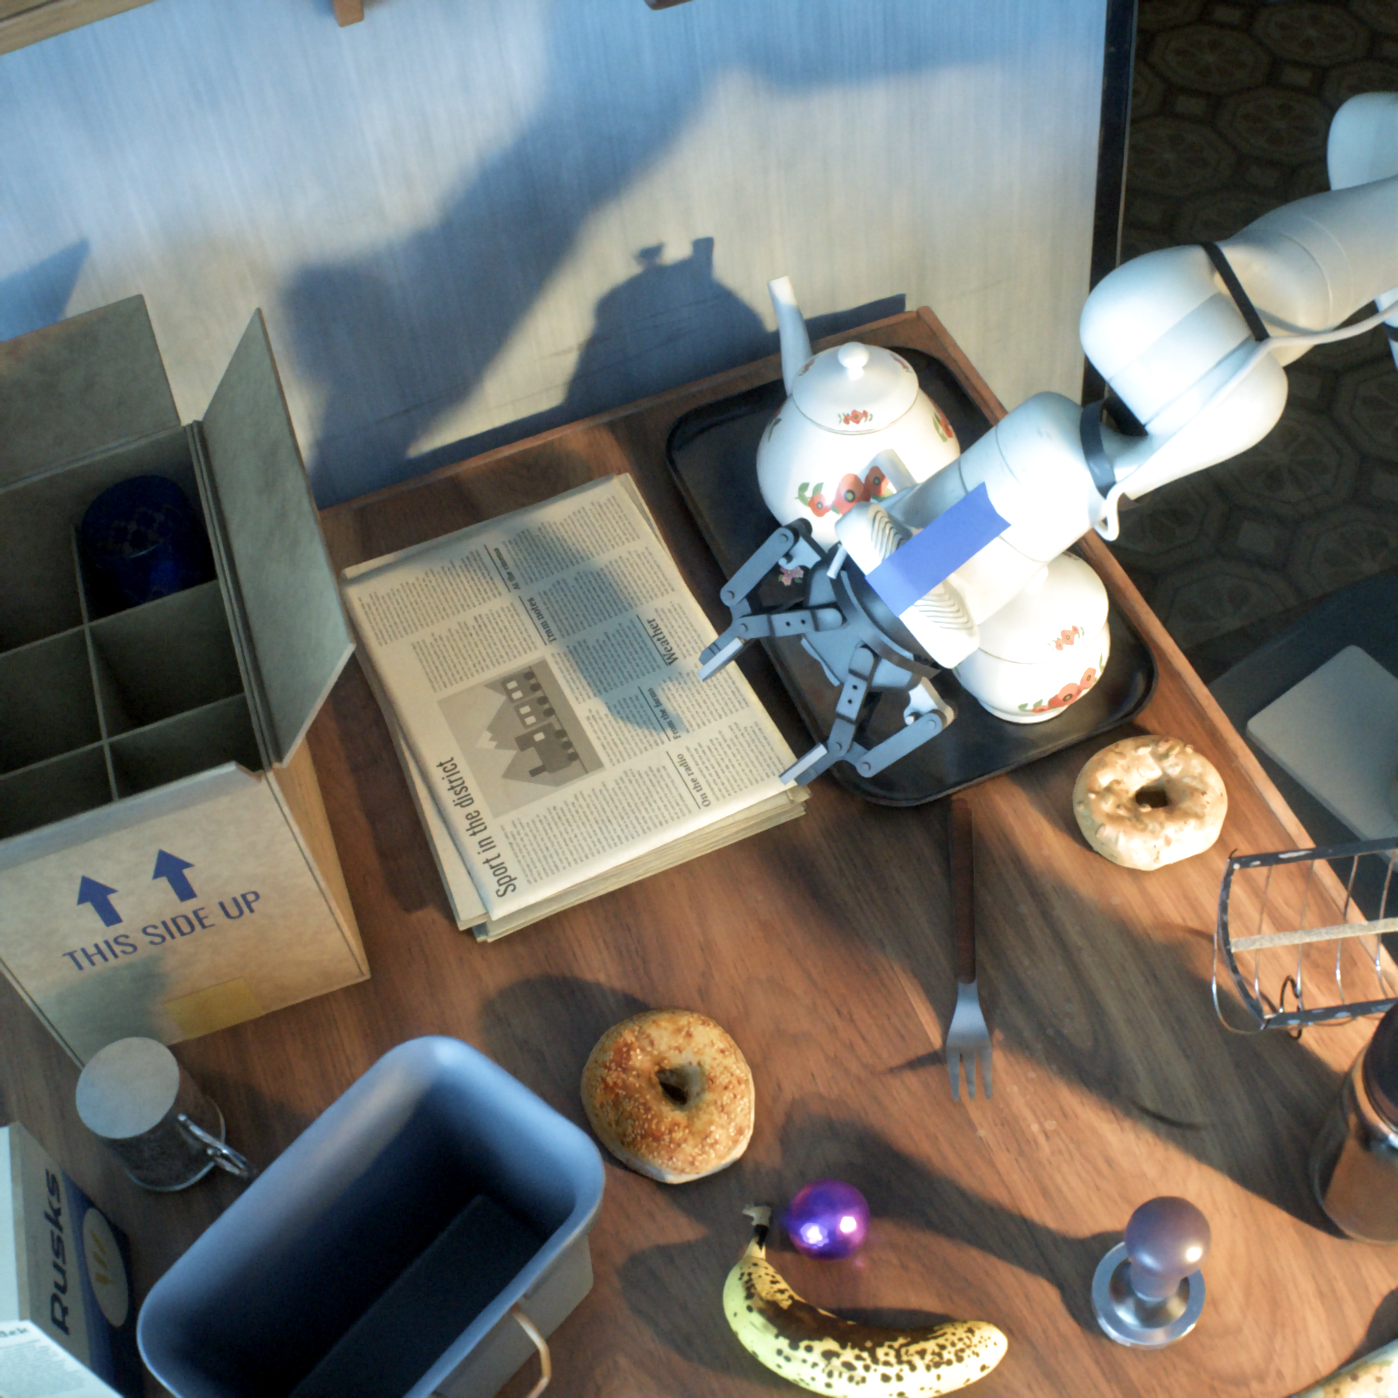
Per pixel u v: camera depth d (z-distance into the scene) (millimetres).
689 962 1039
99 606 1066
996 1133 960
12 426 1029
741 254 1298
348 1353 907
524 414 1332
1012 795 1089
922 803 1077
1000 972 1018
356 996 1042
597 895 1070
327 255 1165
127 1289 929
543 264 1238
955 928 1024
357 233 1161
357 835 1110
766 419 1292
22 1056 1032
